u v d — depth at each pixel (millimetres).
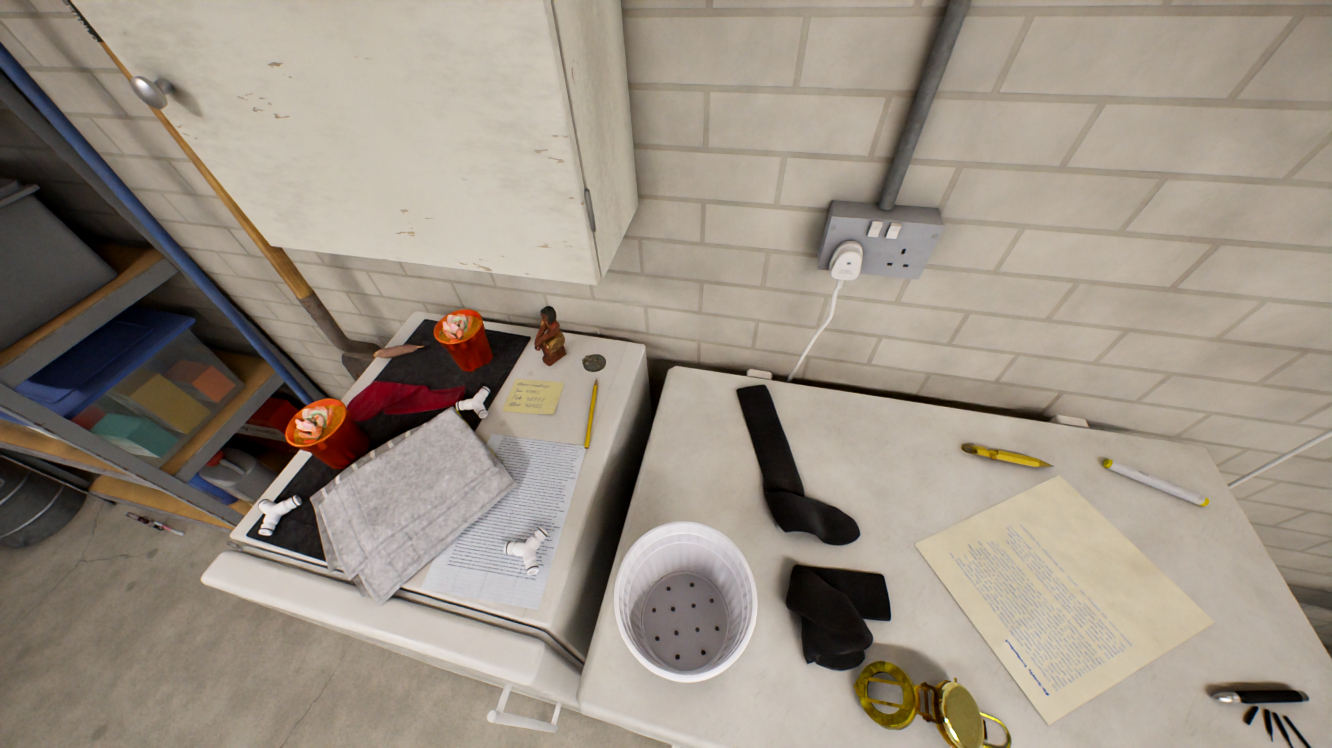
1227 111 469
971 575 599
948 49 471
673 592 595
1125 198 550
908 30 482
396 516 641
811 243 696
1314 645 531
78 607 1467
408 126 482
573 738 1185
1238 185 514
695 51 544
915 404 776
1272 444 768
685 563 593
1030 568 600
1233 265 577
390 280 1014
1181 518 631
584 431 766
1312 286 573
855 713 514
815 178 621
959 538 630
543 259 578
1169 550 606
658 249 774
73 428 976
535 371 858
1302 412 709
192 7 442
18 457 1469
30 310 927
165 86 511
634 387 849
